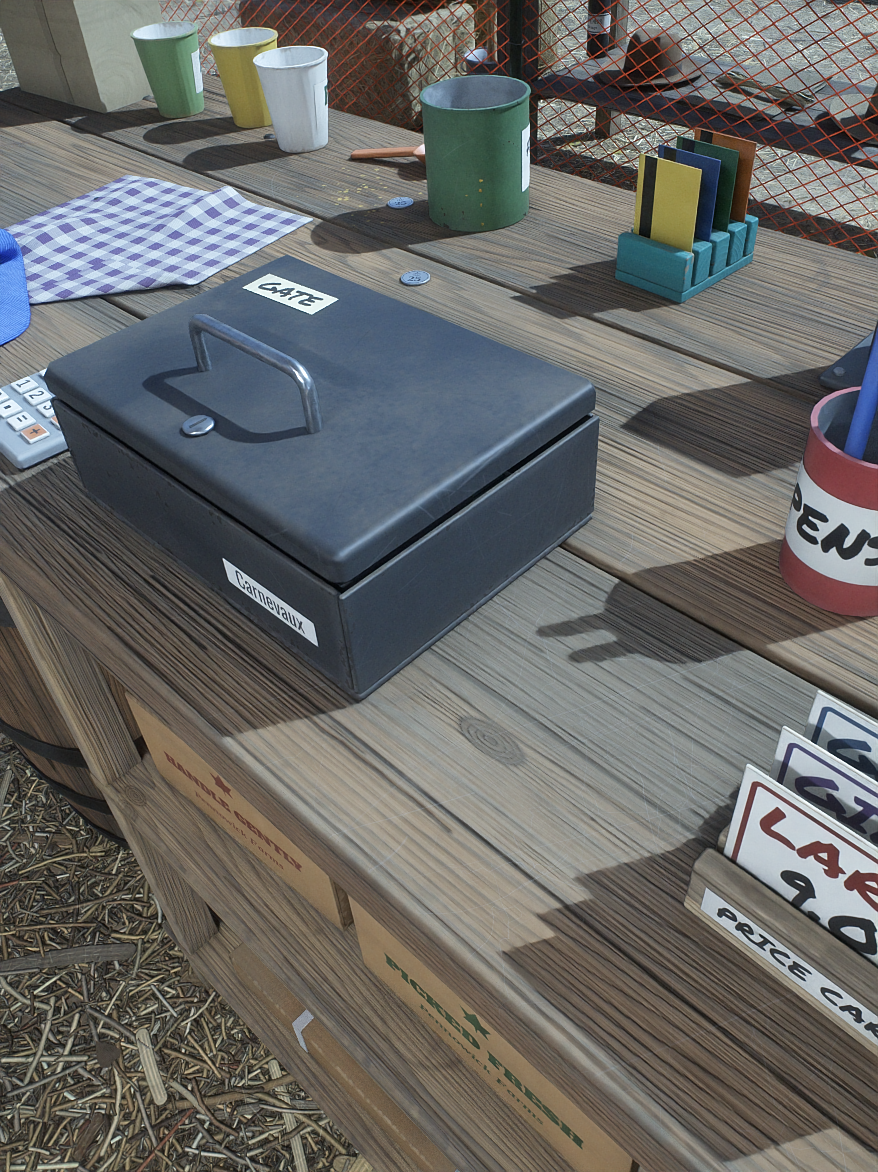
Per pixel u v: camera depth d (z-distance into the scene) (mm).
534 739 436
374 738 442
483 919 375
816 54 4137
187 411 483
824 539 459
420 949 393
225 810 891
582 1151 669
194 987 1309
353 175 951
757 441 591
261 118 1065
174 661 485
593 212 852
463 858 395
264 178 959
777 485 558
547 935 368
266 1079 1216
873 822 322
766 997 346
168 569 537
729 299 723
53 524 573
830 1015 337
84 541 559
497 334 705
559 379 484
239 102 1052
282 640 486
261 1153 1155
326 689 465
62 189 971
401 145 1004
